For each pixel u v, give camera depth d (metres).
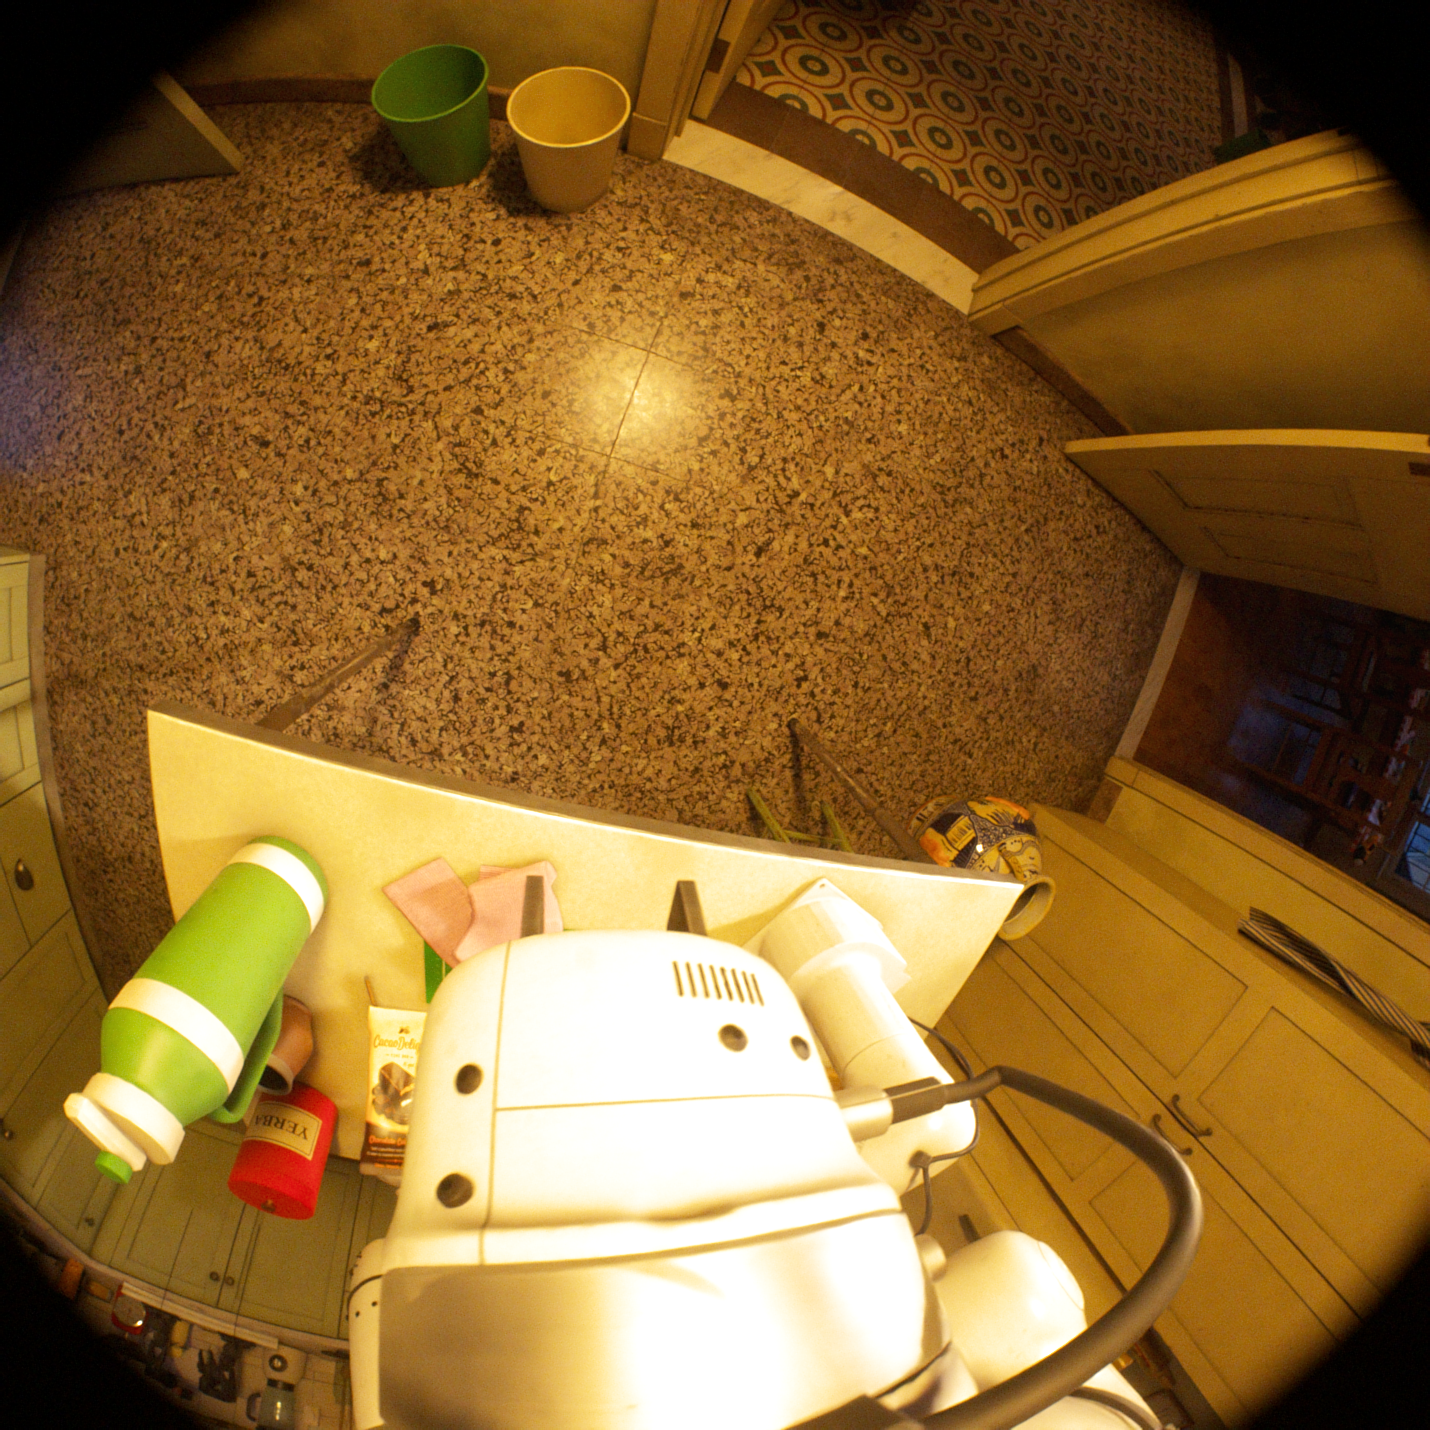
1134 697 1.650
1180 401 0.906
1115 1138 0.059
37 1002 0.617
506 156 0.677
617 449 0.995
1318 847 3.026
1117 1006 1.104
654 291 0.885
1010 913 1.324
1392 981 0.616
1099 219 0.617
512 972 0.076
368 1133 0.351
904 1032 0.384
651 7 0.349
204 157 0.387
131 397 0.609
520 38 0.407
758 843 0.509
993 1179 1.105
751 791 1.327
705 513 1.087
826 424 1.076
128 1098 0.133
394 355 0.800
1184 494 1.075
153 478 0.702
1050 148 0.859
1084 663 1.517
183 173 0.406
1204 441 0.805
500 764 1.163
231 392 0.707
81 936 0.849
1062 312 0.853
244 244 0.576
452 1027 0.069
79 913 0.886
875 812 0.878
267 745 0.343
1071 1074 1.148
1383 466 0.450
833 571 1.204
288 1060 0.359
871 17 0.619
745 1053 0.071
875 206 0.889
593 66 0.489
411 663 1.034
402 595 0.981
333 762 0.364
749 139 0.768
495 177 0.694
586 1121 0.055
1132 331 0.782
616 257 0.836
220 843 0.352
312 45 0.302
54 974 0.709
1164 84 0.729
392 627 0.997
